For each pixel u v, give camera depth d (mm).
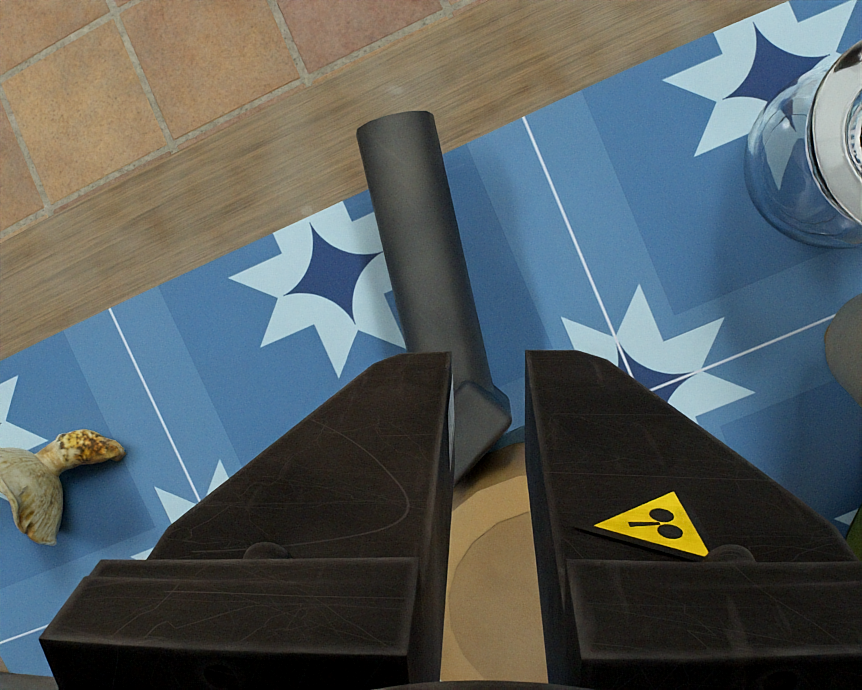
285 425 320
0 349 331
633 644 59
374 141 258
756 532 82
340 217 307
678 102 288
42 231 322
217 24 1049
